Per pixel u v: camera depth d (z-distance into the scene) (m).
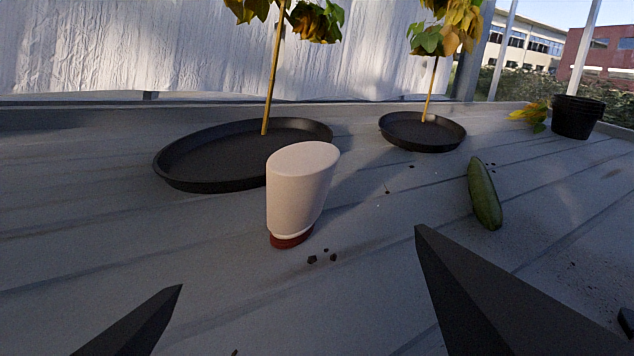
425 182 0.293
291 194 0.158
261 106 0.445
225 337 0.120
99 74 0.829
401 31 1.400
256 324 0.127
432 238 0.085
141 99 1.006
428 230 0.092
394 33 1.343
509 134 0.550
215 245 0.171
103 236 0.167
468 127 0.569
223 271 0.153
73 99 0.907
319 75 1.191
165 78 0.858
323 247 0.180
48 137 0.293
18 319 0.117
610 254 0.208
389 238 0.197
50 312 0.121
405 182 0.287
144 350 0.054
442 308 0.068
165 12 0.835
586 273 0.185
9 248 0.151
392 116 0.542
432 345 0.128
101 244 0.161
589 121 0.559
